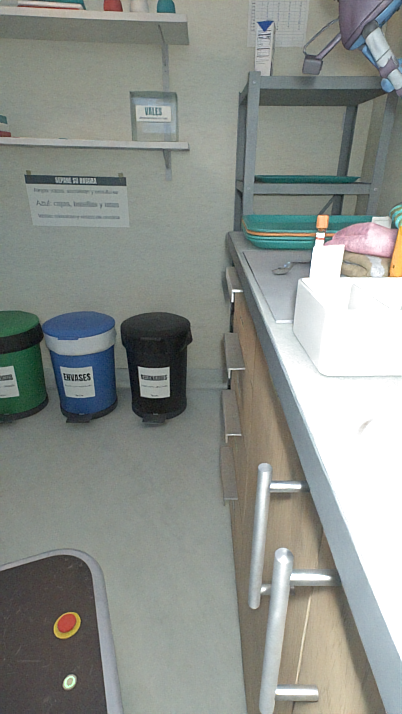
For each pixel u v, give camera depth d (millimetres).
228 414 981
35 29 1414
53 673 718
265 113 1637
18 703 681
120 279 1911
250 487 741
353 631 248
